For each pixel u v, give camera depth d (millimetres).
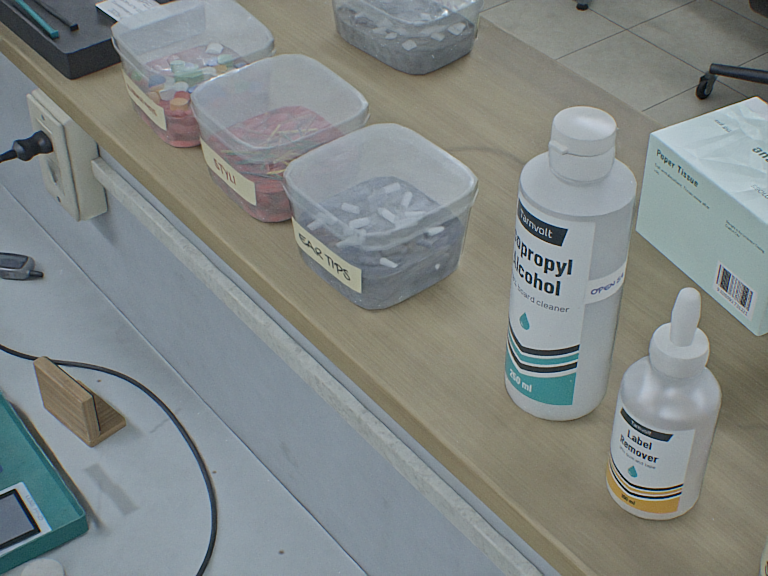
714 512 639
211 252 1158
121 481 1248
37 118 1279
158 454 1274
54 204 1471
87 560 1177
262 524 1209
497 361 719
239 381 1231
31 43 962
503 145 874
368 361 719
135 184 1241
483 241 797
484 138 880
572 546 624
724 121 768
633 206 624
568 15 3540
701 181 732
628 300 757
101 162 1274
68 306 1436
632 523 634
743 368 715
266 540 1195
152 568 1171
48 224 1521
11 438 1285
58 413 1296
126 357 1375
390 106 909
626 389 624
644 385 635
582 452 669
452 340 731
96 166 1271
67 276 1474
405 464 988
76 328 1409
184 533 1201
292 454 1198
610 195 603
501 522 931
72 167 1273
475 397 698
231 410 1280
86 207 1306
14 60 977
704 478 656
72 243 1475
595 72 3322
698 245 753
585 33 3468
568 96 919
